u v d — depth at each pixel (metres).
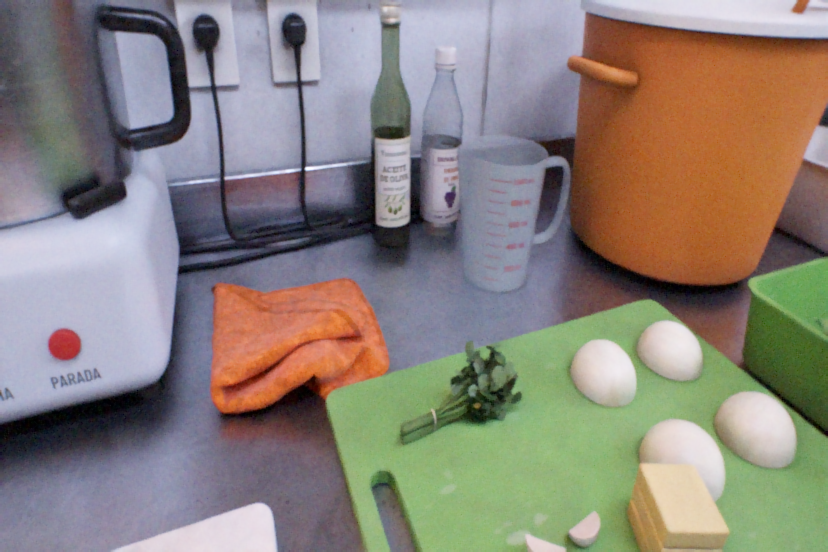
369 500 0.396
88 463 0.435
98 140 0.430
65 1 0.382
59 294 0.405
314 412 0.490
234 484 0.423
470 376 0.464
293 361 0.487
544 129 0.936
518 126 0.911
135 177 0.500
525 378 0.514
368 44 0.755
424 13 0.770
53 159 0.399
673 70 0.569
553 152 0.937
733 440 0.443
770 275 0.552
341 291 0.653
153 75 0.665
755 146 0.576
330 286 0.662
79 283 0.408
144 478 0.425
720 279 0.663
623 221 0.674
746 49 0.531
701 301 0.669
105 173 0.443
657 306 0.626
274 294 0.635
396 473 0.417
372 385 0.499
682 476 0.363
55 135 0.396
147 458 0.441
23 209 0.396
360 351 0.524
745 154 0.580
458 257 0.743
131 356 0.449
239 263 0.710
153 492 0.415
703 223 0.624
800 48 0.527
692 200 0.615
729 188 0.600
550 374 0.520
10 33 0.355
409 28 0.770
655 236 0.653
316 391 0.506
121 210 0.437
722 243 0.635
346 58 0.751
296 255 0.733
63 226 0.407
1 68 0.357
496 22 0.819
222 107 0.711
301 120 0.726
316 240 0.766
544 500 0.401
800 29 0.511
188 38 0.657
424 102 0.825
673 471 0.366
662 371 0.520
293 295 0.637
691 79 0.562
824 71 0.551
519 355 0.542
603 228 0.705
